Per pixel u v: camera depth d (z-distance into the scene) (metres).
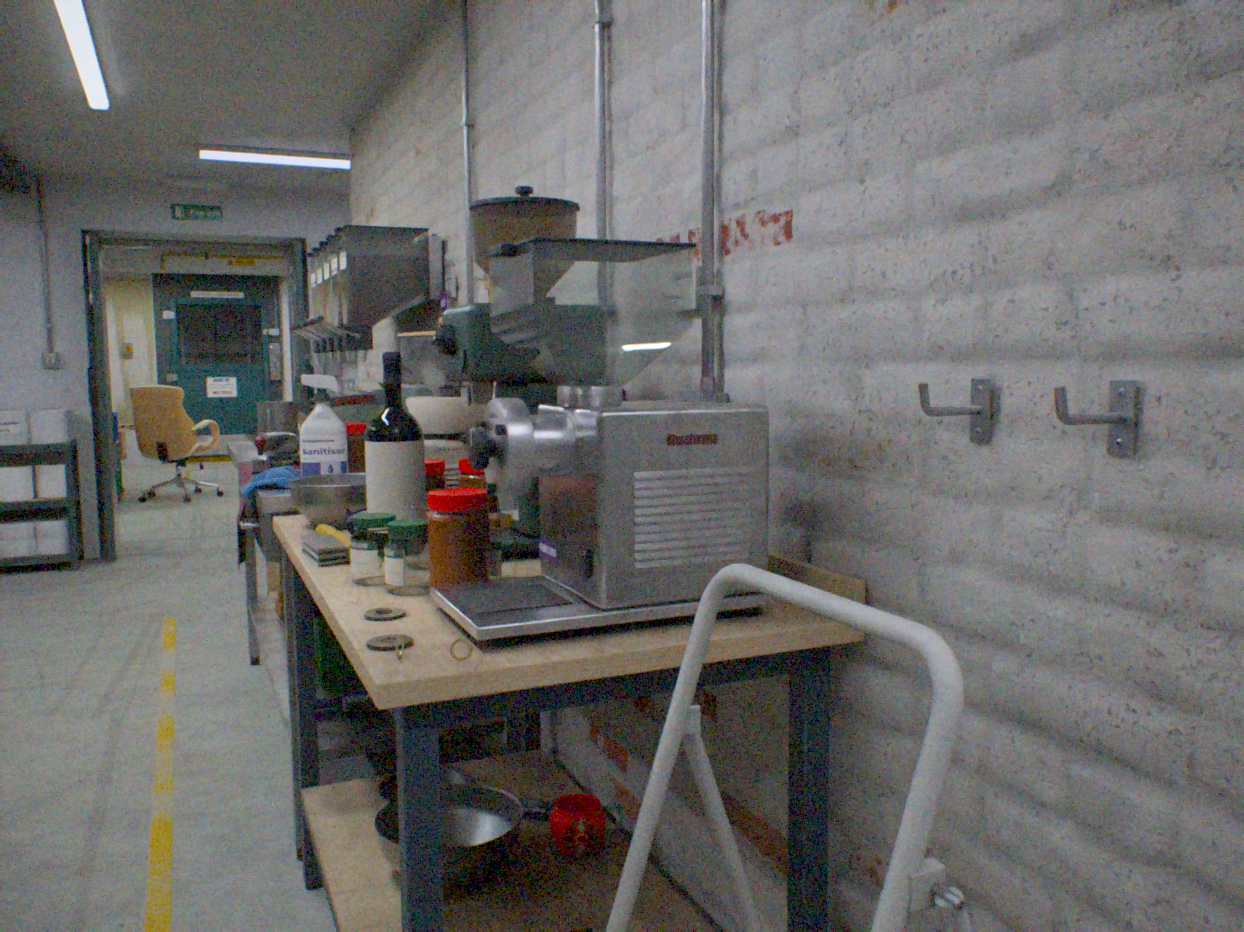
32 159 5.457
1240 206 0.823
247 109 4.435
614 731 2.122
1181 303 0.869
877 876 1.310
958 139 1.111
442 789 1.972
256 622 3.566
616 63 1.939
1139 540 0.921
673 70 1.714
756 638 1.228
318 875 2.253
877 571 1.273
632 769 2.026
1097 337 0.950
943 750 0.738
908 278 1.196
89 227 6.045
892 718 1.257
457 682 1.080
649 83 1.806
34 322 5.973
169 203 6.206
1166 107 0.880
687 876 1.828
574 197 2.167
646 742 1.951
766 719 1.551
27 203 5.906
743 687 1.600
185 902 2.203
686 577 1.255
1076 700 0.992
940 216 1.142
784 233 1.437
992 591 1.090
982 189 1.076
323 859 1.899
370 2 3.141
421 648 1.171
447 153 3.155
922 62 1.151
